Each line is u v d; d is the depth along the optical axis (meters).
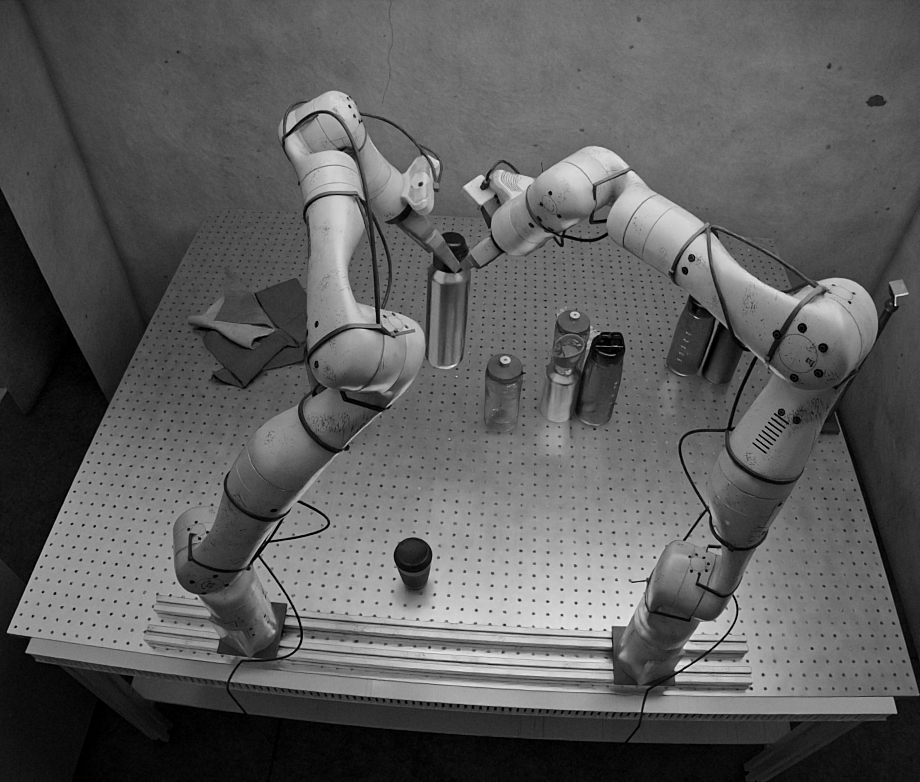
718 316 0.693
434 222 1.995
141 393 1.573
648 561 1.312
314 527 1.356
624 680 1.128
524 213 0.866
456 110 1.956
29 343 2.511
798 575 1.287
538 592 1.272
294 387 1.588
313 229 0.774
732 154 1.995
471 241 1.938
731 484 0.771
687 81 1.839
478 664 1.159
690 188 2.096
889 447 2.199
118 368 2.471
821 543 1.332
